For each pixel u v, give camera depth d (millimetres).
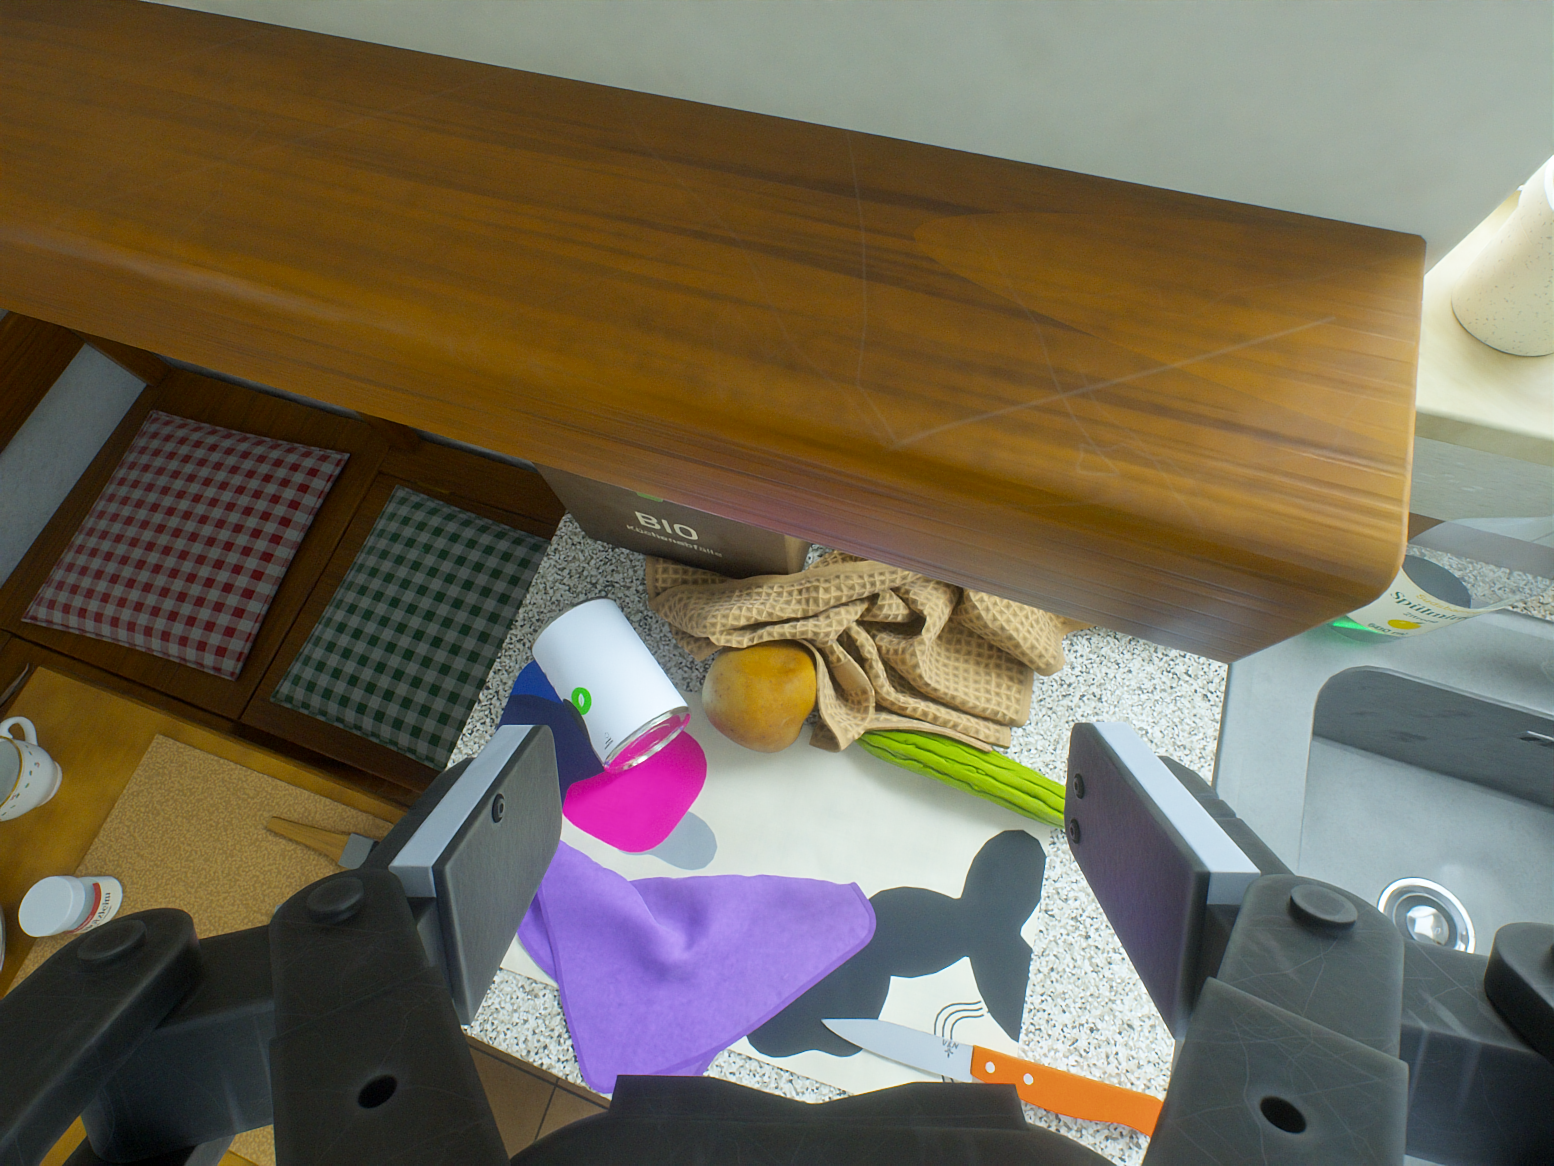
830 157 73
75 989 68
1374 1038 59
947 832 560
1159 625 74
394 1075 53
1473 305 498
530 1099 1301
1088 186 70
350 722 1056
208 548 1147
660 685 555
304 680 1076
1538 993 62
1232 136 63
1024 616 567
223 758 795
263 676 1119
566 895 550
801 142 74
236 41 86
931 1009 521
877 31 65
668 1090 58
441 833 90
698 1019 527
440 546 1123
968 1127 55
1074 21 59
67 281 88
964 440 61
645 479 85
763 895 549
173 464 1210
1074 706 587
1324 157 62
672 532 574
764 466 71
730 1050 522
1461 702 581
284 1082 53
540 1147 54
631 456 80
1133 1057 504
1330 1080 50
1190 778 103
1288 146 62
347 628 1089
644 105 78
